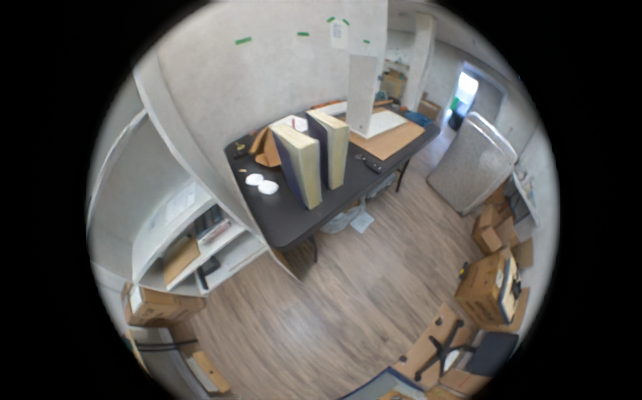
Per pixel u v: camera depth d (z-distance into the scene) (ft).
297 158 0.709
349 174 1.324
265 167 1.418
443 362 1.267
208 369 1.216
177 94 0.709
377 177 1.302
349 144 1.582
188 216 1.230
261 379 1.574
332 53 1.541
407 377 1.418
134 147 0.524
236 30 0.491
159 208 1.325
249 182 1.270
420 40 1.650
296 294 2.854
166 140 0.593
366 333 2.326
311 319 2.559
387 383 1.247
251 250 3.048
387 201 4.037
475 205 2.907
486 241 2.526
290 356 2.055
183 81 0.639
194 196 1.373
